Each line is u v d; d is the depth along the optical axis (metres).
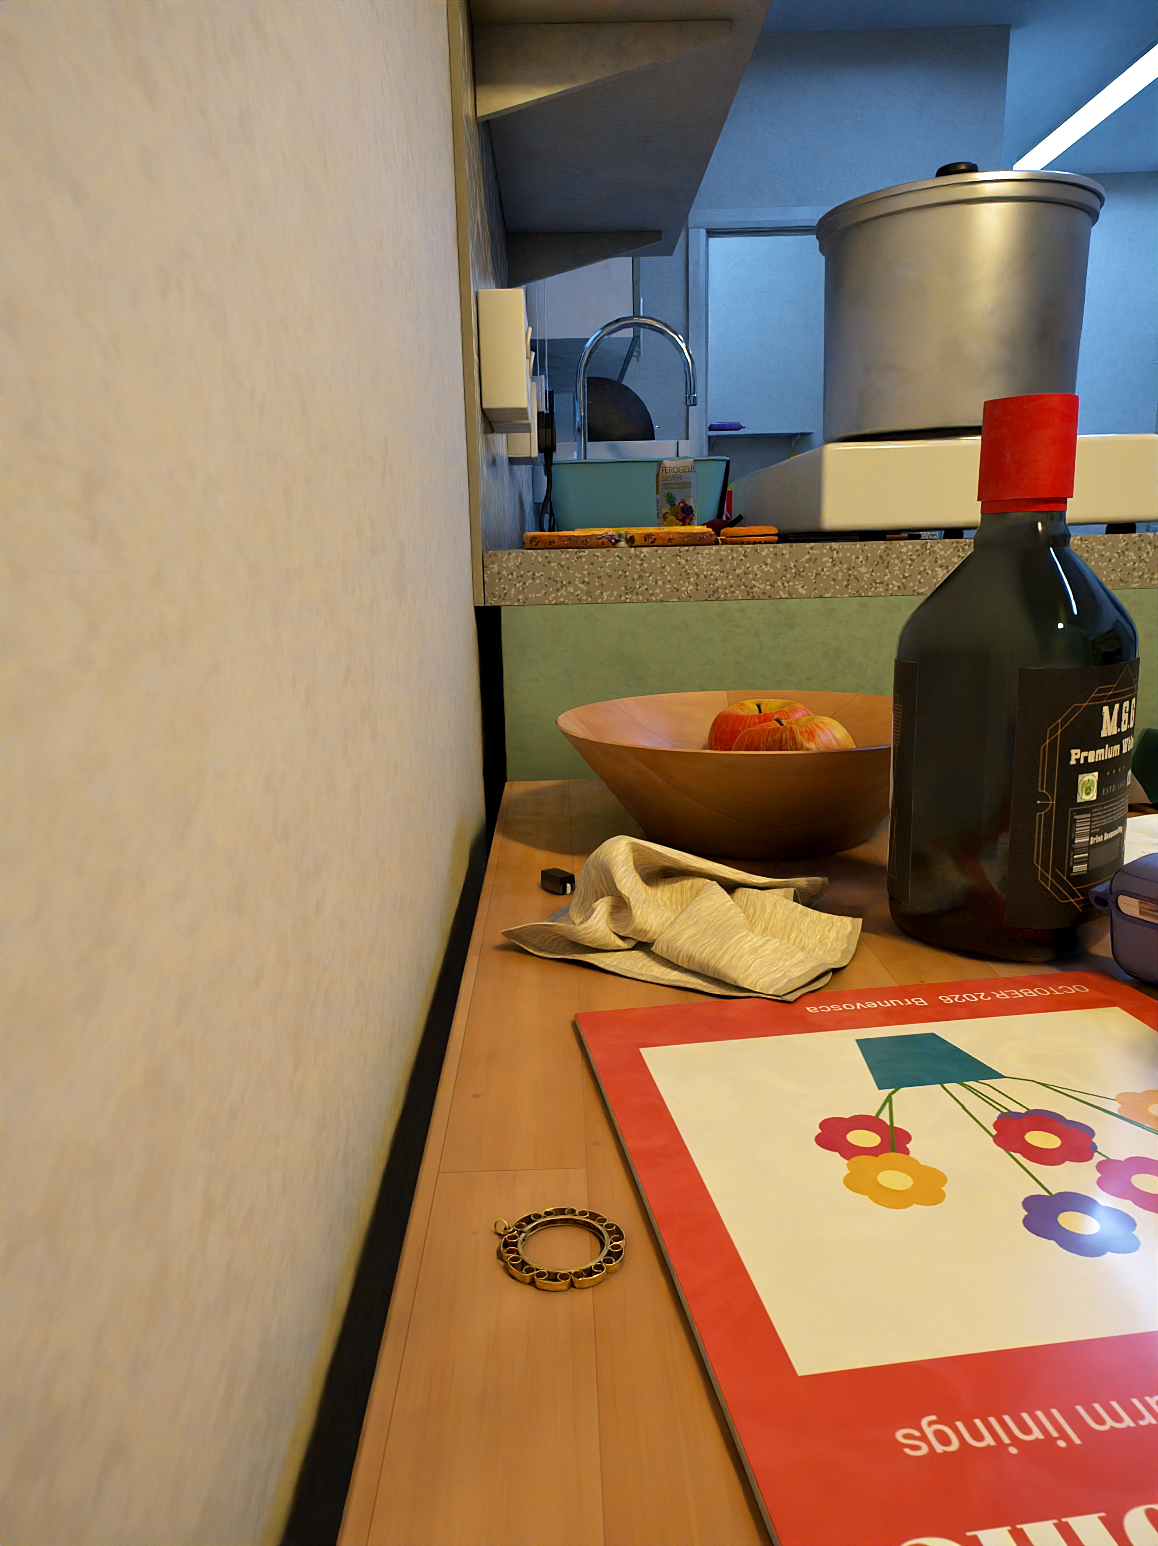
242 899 0.224
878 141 4.219
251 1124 0.227
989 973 0.455
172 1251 0.181
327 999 0.300
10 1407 0.130
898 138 4.218
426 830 0.523
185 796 0.192
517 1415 0.230
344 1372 0.312
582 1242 0.286
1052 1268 0.266
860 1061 0.372
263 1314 0.233
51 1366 0.140
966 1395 0.228
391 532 0.438
